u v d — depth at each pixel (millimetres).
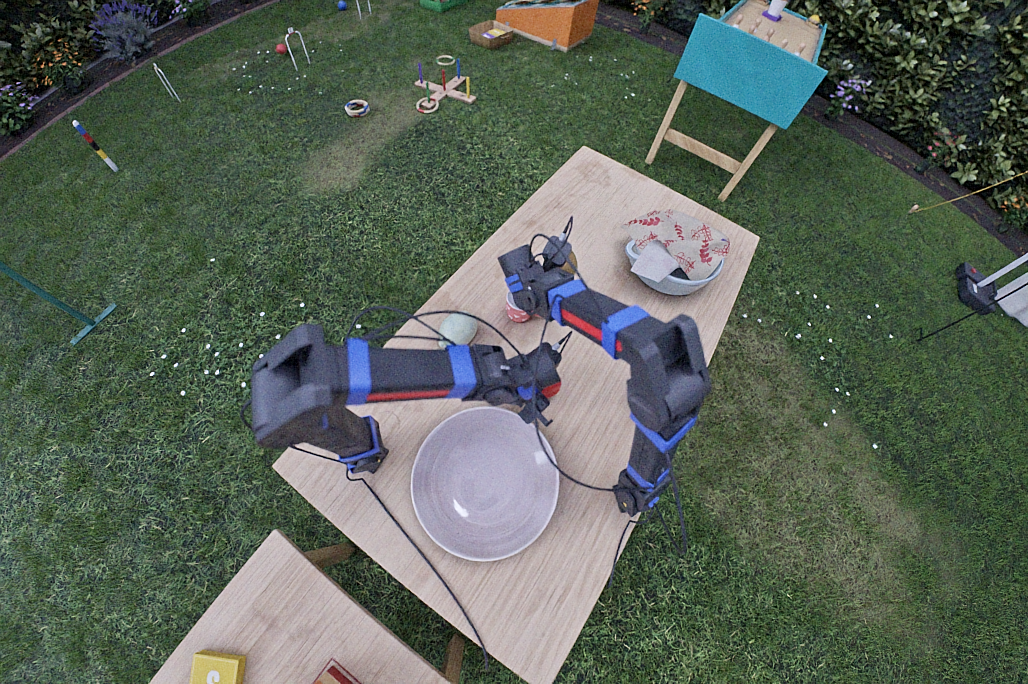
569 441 724
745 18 1915
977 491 1322
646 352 359
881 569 1168
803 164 2280
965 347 1678
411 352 391
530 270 591
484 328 825
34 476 1068
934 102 2295
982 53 1810
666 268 828
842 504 1275
